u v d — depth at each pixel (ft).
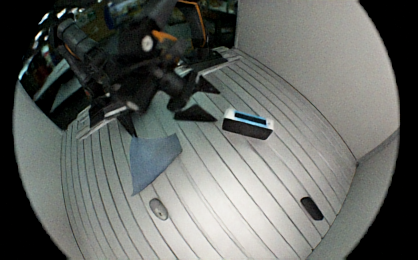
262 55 2.119
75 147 1.280
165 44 0.643
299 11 1.022
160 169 1.135
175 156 1.231
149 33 0.601
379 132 0.588
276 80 1.980
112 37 13.685
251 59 2.307
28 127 0.522
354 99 0.930
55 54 7.633
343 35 0.685
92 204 0.901
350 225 0.394
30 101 0.578
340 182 0.951
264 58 2.120
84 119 1.522
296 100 1.703
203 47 1.796
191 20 1.197
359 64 0.667
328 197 0.892
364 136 0.874
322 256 0.376
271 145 1.322
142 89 0.687
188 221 0.929
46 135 0.934
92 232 0.693
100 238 0.680
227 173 1.179
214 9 5.612
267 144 1.373
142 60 0.707
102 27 8.682
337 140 1.289
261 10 1.516
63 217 0.598
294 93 1.789
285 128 1.449
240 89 1.803
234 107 1.639
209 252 0.753
